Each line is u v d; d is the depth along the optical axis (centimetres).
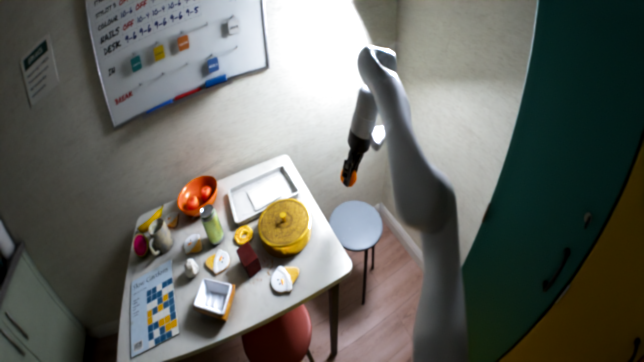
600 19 13.0
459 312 25.4
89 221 72.5
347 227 119.9
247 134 105.4
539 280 36.2
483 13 67.6
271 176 103.9
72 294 74.1
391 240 169.3
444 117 105.2
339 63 113.0
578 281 25.1
